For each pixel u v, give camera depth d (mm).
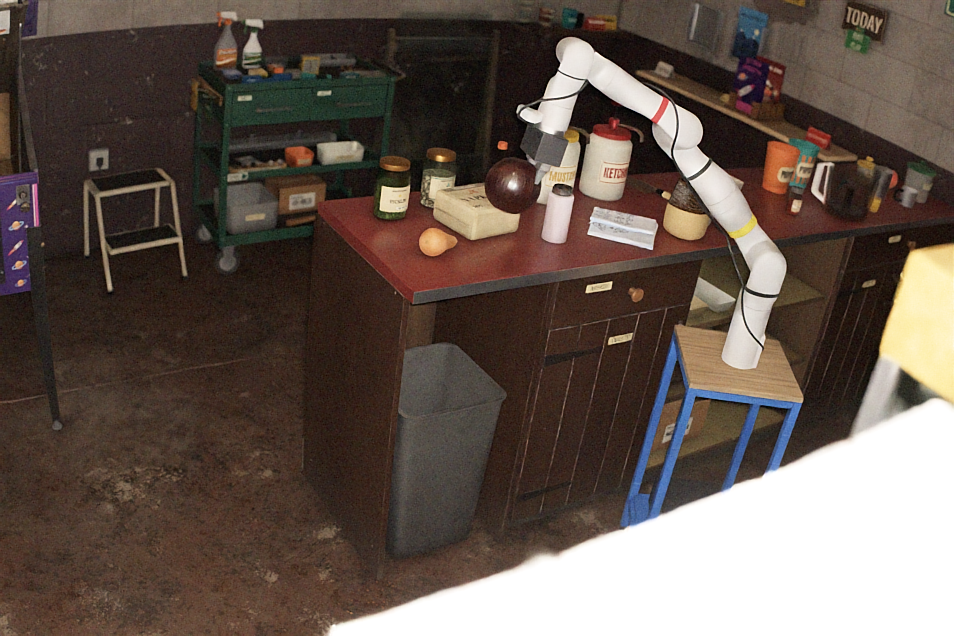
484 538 2700
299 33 4063
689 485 2654
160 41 3694
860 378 3514
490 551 2652
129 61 3655
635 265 2376
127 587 2249
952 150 3430
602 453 2727
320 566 2481
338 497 2605
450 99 4712
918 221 3171
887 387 754
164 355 3294
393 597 2422
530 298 2372
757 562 418
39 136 3563
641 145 5076
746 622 380
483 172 4896
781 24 4085
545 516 2833
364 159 4105
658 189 2846
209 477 2733
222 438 2919
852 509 464
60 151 3658
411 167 4610
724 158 4570
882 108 3700
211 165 3774
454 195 2333
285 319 3674
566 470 2668
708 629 374
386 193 2306
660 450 3051
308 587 2399
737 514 453
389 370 2180
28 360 3095
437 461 2424
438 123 4744
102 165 3753
